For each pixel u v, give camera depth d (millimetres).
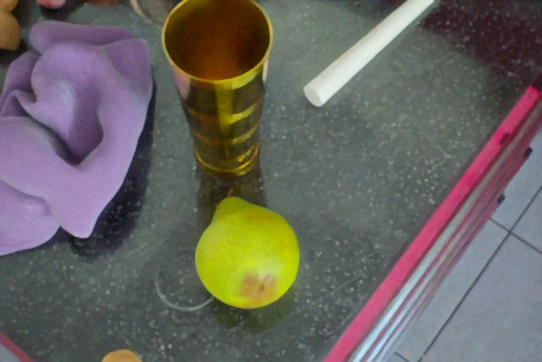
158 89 749
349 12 786
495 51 769
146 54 732
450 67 761
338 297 669
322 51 767
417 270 741
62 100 676
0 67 758
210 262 617
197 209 700
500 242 1672
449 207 1082
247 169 714
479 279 1639
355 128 734
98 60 699
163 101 744
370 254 685
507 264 1652
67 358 647
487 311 1612
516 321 1604
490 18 784
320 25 780
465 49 770
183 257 682
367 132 732
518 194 1716
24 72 723
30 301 666
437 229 1123
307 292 671
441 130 734
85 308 664
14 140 653
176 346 651
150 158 720
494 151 1160
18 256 682
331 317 662
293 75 756
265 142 727
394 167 718
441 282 1190
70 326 657
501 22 783
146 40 771
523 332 1595
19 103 701
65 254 683
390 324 868
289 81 754
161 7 787
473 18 784
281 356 649
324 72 735
